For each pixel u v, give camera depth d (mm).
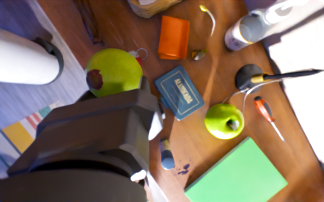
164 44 292
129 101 110
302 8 238
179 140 331
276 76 250
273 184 353
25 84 1017
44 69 895
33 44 857
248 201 351
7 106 1021
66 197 52
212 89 326
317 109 302
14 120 1034
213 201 343
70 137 95
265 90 339
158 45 305
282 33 281
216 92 328
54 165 74
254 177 347
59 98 1046
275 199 370
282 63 312
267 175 349
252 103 339
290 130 355
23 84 1016
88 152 78
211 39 315
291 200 374
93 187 57
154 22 300
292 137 358
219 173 337
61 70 1022
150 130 131
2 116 1024
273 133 352
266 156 356
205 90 325
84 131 97
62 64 1019
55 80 1032
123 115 102
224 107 263
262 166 346
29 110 1036
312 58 260
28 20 983
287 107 349
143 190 80
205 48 316
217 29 314
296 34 262
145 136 118
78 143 88
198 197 338
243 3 314
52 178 55
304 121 344
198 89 323
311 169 371
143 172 103
